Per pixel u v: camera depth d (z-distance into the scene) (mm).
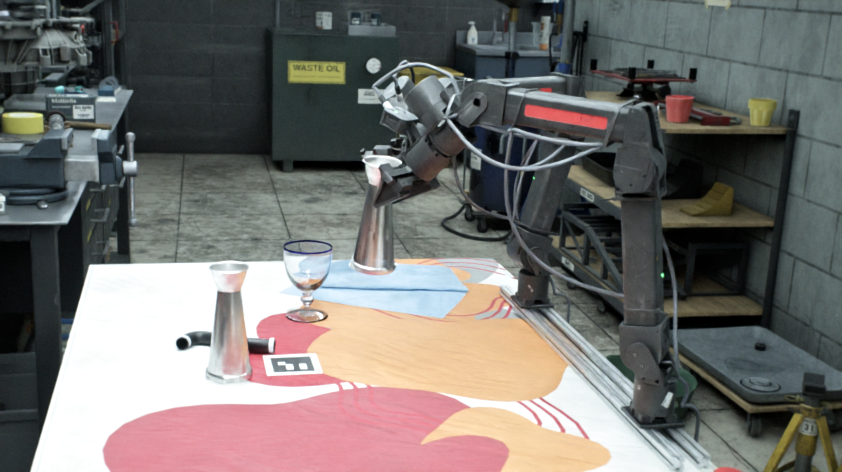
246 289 2163
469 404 1637
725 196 4136
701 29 4741
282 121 7430
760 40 4251
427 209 6576
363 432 1522
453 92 1593
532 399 1667
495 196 5974
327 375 1727
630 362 1519
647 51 5305
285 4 7953
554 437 1535
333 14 8041
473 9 8243
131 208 2500
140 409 1569
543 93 1529
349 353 1830
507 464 1444
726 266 4524
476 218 6393
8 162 2381
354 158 7599
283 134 7455
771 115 4040
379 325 1980
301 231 5896
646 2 5318
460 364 1801
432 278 2293
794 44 4014
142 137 7994
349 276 2258
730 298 4312
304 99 7422
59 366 2347
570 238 5180
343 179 7387
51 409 1559
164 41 7851
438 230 6057
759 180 4258
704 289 4421
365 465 1422
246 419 1549
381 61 7461
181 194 6684
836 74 3756
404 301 2126
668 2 5071
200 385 1666
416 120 1652
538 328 1976
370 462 1431
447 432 1534
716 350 3894
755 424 3457
